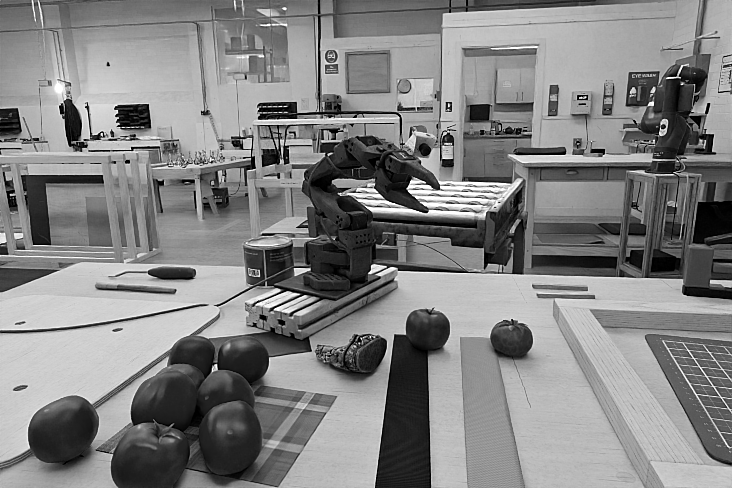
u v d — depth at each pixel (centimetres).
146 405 47.1
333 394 60.7
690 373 63.3
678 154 426.3
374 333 78.0
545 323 80.7
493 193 275.9
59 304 90.7
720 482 40.7
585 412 56.0
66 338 76.0
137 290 99.6
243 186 976.8
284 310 76.9
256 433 46.0
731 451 48.4
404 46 740.1
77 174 468.1
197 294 97.5
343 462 48.5
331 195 85.4
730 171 367.3
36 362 68.4
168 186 998.7
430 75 744.8
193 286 102.4
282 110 1006.8
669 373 63.4
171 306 88.7
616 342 73.4
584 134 597.8
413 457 48.5
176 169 651.9
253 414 47.2
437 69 741.3
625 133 580.4
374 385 62.6
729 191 441.9
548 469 47.0
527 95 903.5
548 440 51.3
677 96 321.2
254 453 45.8
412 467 47.1
